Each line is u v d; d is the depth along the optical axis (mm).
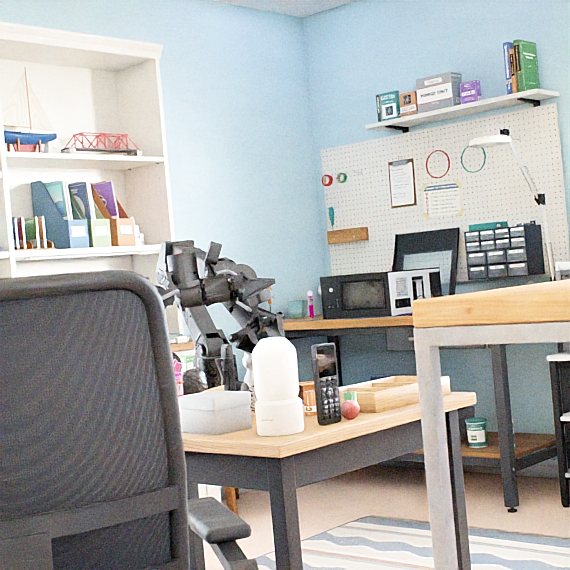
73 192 4228
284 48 5489
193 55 4996
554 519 4003
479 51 4879
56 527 1200
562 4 4578
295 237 5461
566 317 1193
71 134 4406
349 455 1934
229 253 5094
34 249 3961
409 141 5156
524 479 4772
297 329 4837
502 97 4587
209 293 2158
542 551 3568
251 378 2439
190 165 4937
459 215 4983
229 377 2138
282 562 1796
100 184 4290
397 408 2049
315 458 1863
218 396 1920
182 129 4914
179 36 4936
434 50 5049
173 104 4881
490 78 4848
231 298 2189
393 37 5210
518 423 4866
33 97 4123
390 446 2028
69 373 1213
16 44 3962
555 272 4181
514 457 4180
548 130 4638
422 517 4223
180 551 1331
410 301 4631
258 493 4991
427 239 5105
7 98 4183
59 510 1232
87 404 1227
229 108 5156
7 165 4103
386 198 5275
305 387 2308
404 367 5297
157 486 1301
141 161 4354
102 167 4440
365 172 5356
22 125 4074
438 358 1327
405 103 5020
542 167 4670
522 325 1229
